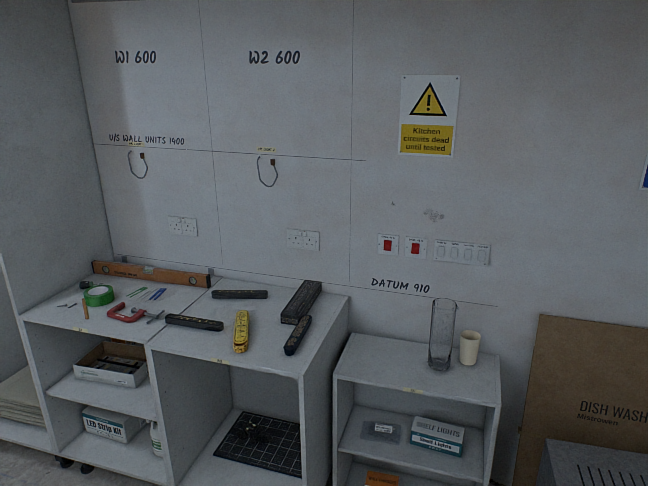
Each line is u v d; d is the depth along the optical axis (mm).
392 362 1887
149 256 2350
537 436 1951
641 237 1660
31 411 2325
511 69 1597
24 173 1889
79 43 2048
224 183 2079
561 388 1878
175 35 1906
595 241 1710
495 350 1976
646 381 1779
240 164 2023
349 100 1793
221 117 1973
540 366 1882
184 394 2005
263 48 1820
